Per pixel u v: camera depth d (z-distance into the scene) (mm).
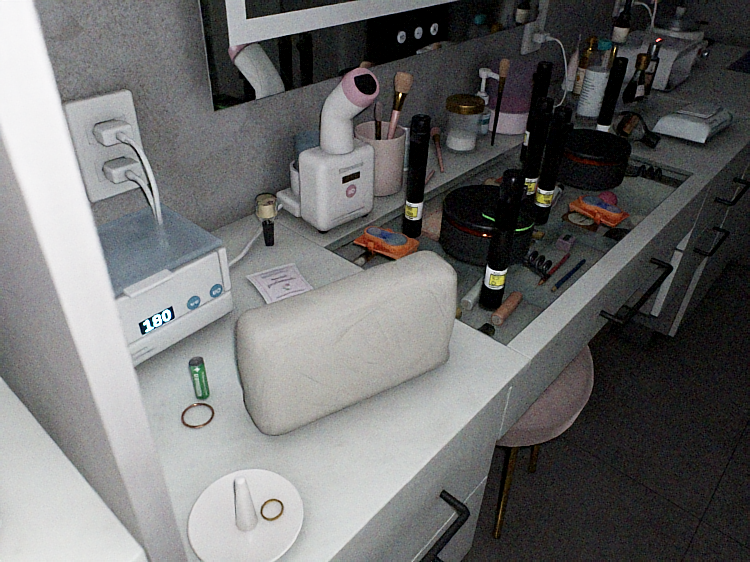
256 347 501
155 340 632
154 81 714
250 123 851
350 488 524
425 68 1108
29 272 221
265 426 553
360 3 866
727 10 1966
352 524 496
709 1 1989
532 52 1394
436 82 1153
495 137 1223
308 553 474
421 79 1113
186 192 816
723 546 1308
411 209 853
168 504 296
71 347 226
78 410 269
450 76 1180
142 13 670
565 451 1508
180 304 638
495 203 818
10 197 195
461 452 632
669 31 1668
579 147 1028
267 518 491
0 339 337
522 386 707
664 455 1508
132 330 603
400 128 980
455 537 763
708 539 1321
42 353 270
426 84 1131
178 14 703
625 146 1040
